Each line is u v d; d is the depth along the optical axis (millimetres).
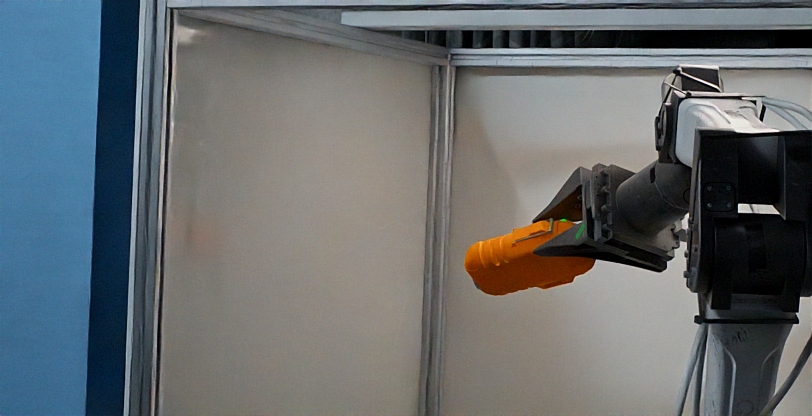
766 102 1697
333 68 1991
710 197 1501
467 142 2208
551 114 2168
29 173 1857
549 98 2169
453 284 2211
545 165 2169
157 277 1672
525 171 2179
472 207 2203
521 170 2181
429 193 2204
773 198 1547
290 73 1911
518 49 2164
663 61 2096
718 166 1507
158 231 1671
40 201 1854
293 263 1929
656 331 2114
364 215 2065
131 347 1677
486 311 2194
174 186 1729
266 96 1870
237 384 1839
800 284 1498
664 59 2101
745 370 1519
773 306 1516
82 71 1849
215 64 1784
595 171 1875
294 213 1928
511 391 2180
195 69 1753
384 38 2049
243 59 1829
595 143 2146
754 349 1515
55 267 1851
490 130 2197
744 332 1511
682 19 1855
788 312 1507
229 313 1821
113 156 1936
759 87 2073
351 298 2045
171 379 1735
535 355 2169
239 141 1827
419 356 2201
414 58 2117
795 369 1517
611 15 1883
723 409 1530
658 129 1764
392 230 2127
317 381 1983
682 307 2102
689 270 1534
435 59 2165
